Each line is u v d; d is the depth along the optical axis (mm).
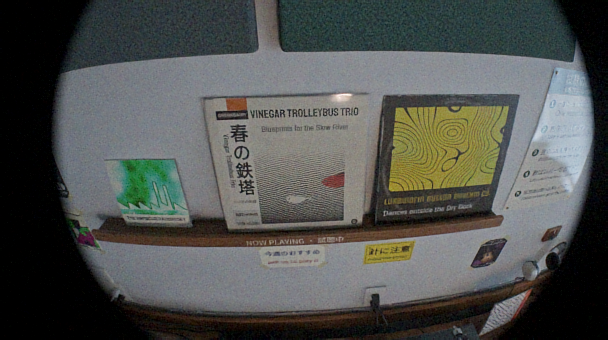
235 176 489
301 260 657
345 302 777
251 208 516
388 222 556
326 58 424
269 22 392
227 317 767
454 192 541
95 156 478
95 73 401
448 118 480
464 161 515
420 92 463
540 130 519
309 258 655
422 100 464
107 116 441
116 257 632
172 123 458
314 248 638
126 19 326
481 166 523
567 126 521
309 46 366
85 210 547
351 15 350
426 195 538
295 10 343
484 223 540
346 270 693
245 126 456
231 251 628
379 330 905
